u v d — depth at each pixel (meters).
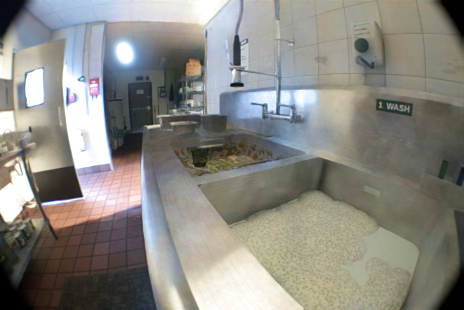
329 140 0.628
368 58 0.389
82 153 2.275
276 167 0.489
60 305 0.432
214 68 1.602
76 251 0.905
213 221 0.258
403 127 0.357
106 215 1.449
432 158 0.277
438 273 0.089
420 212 0.265
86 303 0.541
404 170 0.366
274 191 0.514
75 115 2.065
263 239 0.377
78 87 1.970
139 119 6.662
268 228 0.418
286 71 0.819
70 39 1.609
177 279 0.128
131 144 4.543
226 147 0.975
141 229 1.341
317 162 0.585
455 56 0.157
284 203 0.559
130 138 5.432
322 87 0.623
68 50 1.661
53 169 1.367
